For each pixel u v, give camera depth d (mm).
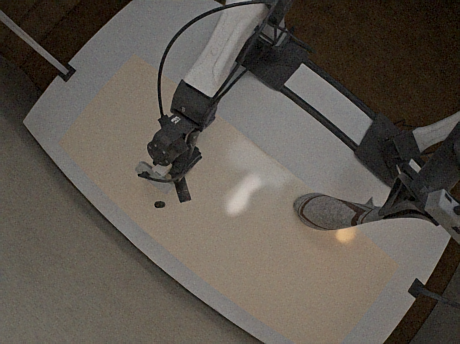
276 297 678
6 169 487
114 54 772
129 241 768
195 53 771
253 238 700
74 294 365
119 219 704
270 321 668
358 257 692
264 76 734
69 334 276
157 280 669
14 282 269
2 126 631
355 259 691
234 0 326
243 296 678
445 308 1305
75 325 302
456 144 227
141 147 730
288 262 691
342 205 499
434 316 1354
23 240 364
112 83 757
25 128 804
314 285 682
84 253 507
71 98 752
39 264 353
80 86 757
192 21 312
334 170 726
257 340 724
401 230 703
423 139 517
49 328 255
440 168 263
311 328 664
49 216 509
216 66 379
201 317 641
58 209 572
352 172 726
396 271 685
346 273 686
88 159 725
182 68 764
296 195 715
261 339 660
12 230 356
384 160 703
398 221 707
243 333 713
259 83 758
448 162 254
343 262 690
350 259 691
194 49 773
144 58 769
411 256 691
